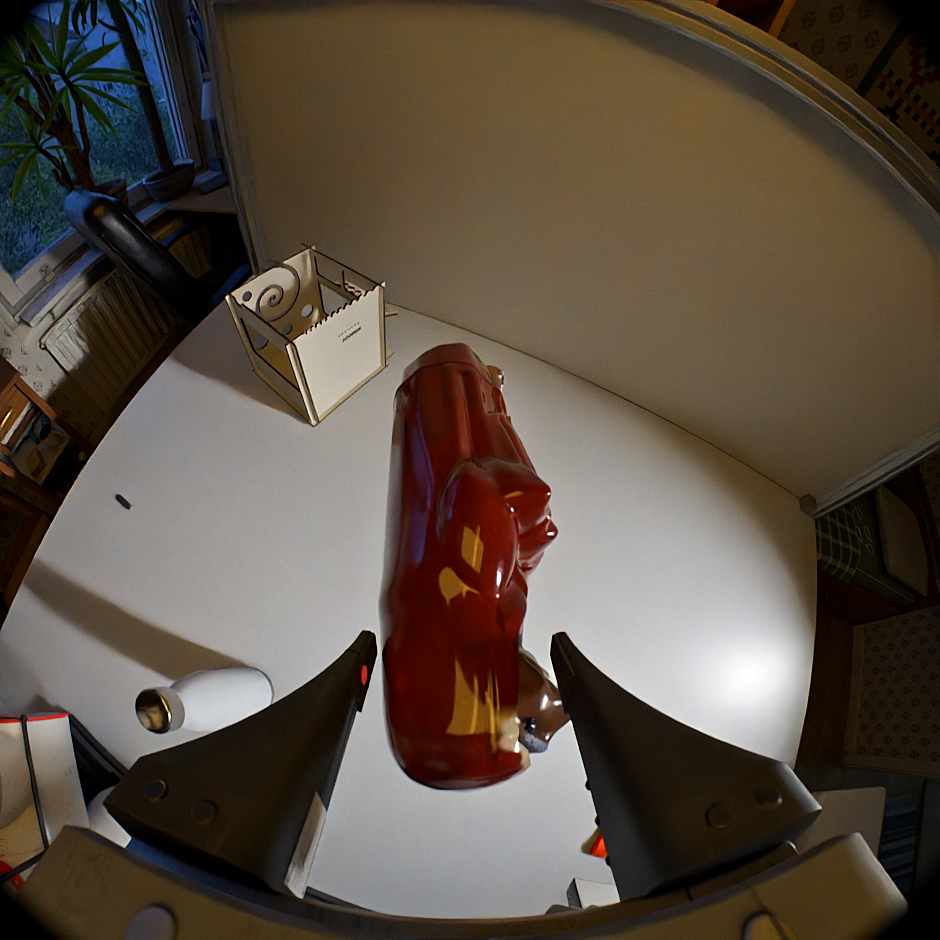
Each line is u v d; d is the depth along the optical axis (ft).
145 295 3.642
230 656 1.420
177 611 1.451
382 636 0.358
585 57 0.887
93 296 2.789
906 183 0.543
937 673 2.214
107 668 1.193
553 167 1.415
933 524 3.115
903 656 2.948
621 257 1.687
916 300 0.867
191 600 1.496
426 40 0.977
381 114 1.381
